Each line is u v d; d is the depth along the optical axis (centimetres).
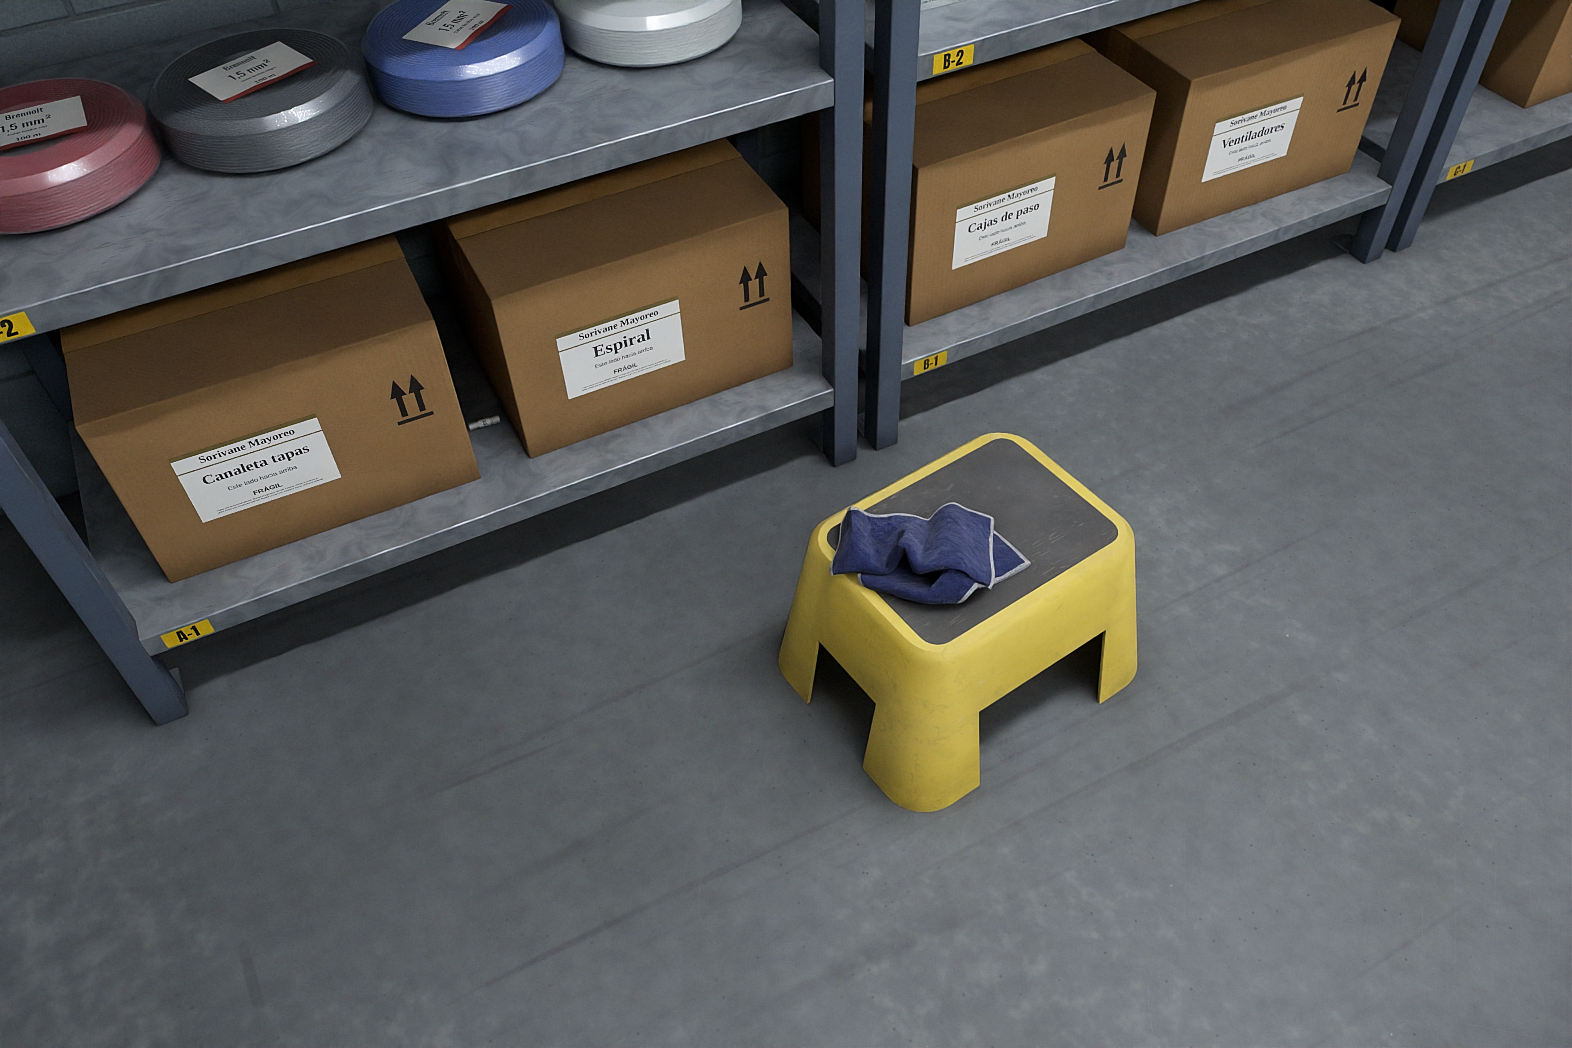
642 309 144.7
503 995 121.9
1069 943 124.1
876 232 147.1
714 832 133.2
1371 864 129.0
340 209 114.5
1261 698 143.0
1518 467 166.7
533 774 138.6
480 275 137.3
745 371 159.1
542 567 158.9
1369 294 192.3
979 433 173.6
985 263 166.2
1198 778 136.3
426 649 150.6
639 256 139.6
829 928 125.7
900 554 124.3
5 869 132.3
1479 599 151.9
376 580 158.1
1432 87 175.3
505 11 128.0
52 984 123.7
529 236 142.1
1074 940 124.3
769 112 127.4
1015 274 170.6
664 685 146.2
